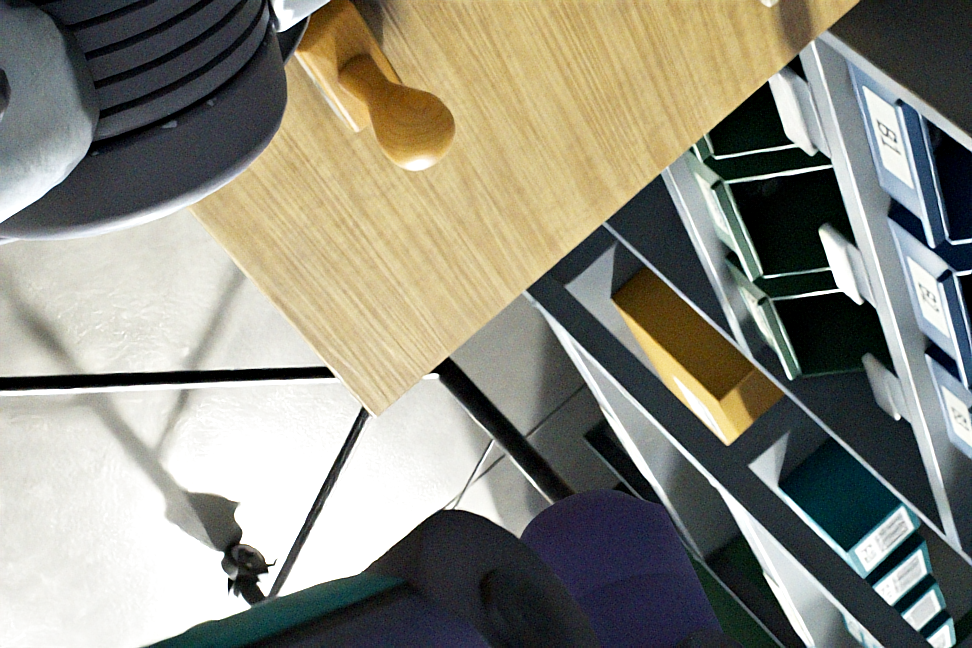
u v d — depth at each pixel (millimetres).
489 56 820
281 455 2467
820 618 2281
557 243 942
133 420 2241
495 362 2635
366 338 896
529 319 2618
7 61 334
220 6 364
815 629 2294
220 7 365
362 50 745
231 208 782
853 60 1004
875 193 1191
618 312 2171
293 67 752
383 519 2718
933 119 969
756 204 1678
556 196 916
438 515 75
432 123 713
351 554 2726
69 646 2451
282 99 395
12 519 2222
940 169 1175
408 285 889
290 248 821
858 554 1920
